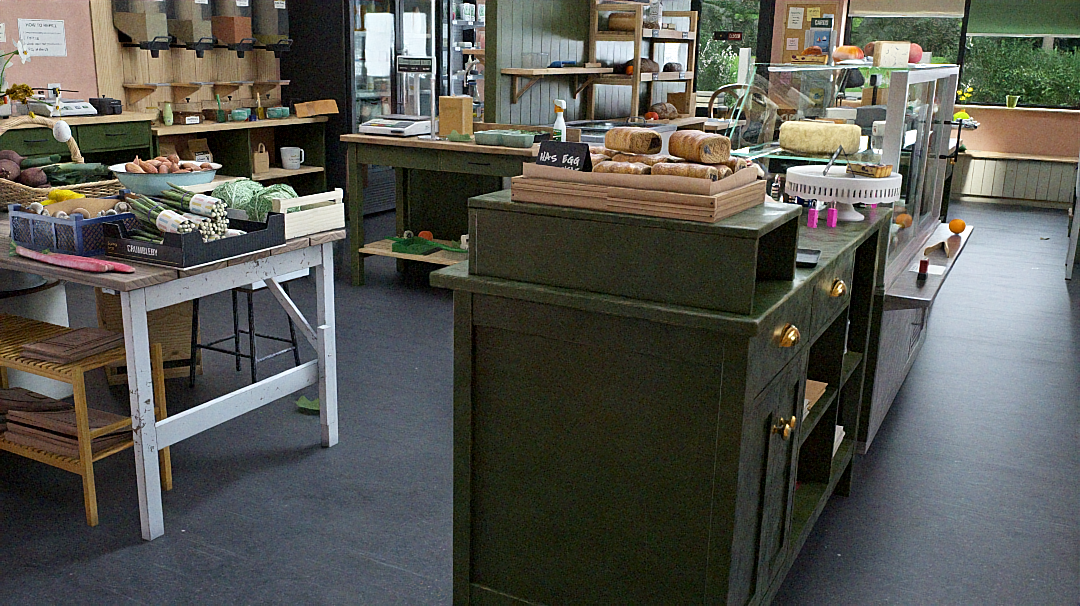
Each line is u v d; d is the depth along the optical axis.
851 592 2.520
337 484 3.064
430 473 3.158
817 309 2.188
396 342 4.529
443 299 5.311
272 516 2.848
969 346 4.682
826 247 2.262
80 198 2.978
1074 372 4.331
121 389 3.843
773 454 1.996
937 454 3.405
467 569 2.090
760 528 1.998
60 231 2.737
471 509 2.055
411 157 5.191
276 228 2.878
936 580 2.587
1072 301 5.598
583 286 1.804
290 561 2.605
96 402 3.700
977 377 4.232
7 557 2.591
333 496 2.982
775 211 1.808
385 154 5.267
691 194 1.684
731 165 1.837
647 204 1.719
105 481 3.046
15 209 2.796
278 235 2.890
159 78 6.499
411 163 5.200
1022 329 4.996
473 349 1.966
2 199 3.339
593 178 1.779
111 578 2.502
